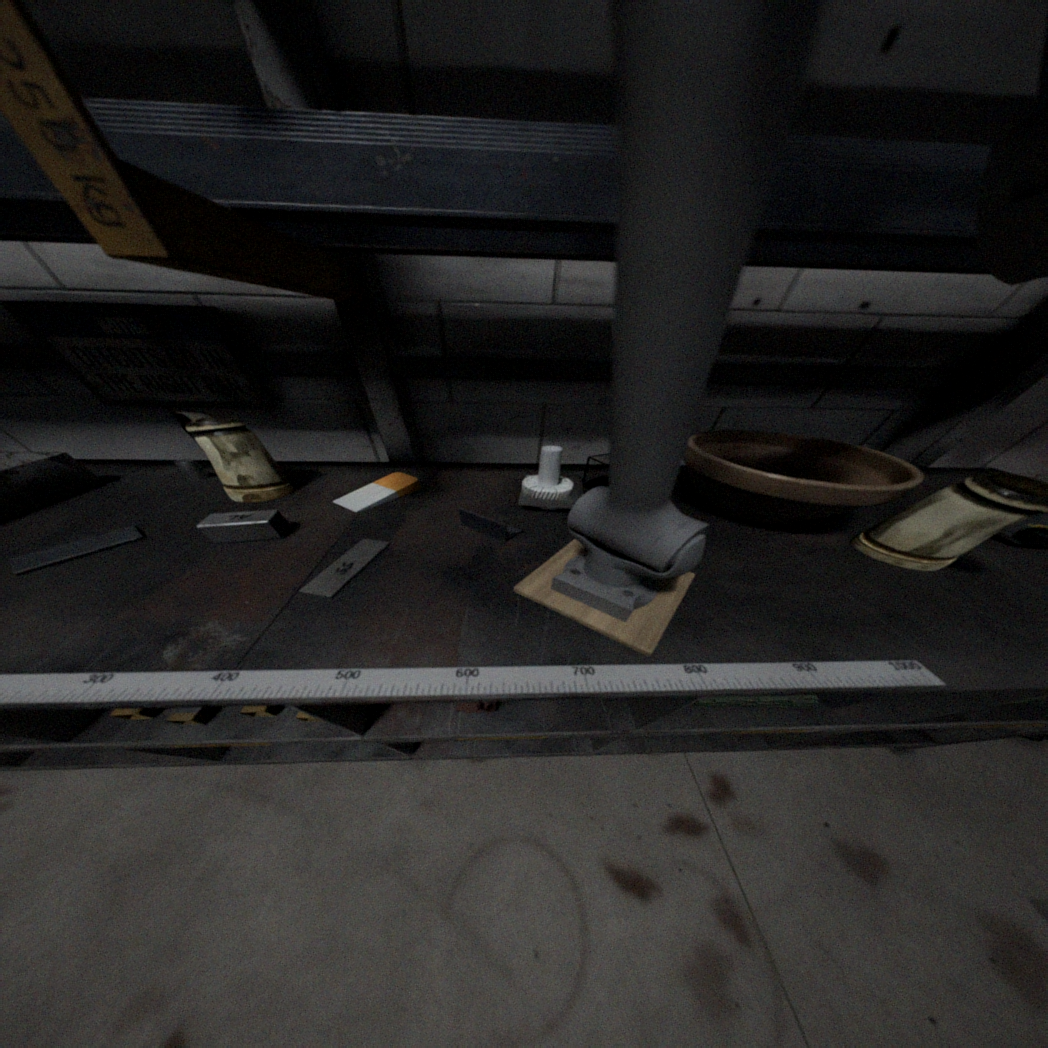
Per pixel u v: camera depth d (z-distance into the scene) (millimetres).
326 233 338
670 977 569
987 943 609
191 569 368
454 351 593
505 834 726
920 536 371
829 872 686
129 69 358
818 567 398
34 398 641
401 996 546
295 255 310
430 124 222
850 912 638
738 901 647
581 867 684
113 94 370
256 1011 531
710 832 737
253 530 405
